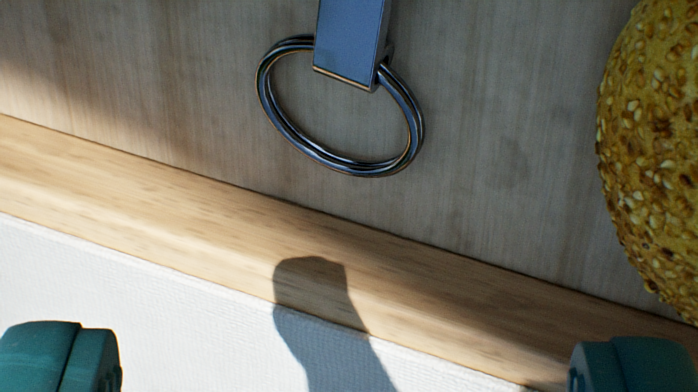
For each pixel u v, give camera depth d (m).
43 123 0.288
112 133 0.281
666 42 0.181
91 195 0.273
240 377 0.282
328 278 0.257
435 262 0.259
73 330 0.150
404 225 0.263
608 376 0.146
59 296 0.290
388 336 0.257
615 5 0.210
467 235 0.257
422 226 0.261
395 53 0.235
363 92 0.244
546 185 0.241
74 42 0.267
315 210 0.269
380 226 0.266
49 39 0.269
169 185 0.274
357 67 0.227
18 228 0.279
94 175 0.276
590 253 0.247
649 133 0.184
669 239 0.189
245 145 0.266
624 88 0.187
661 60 0.181
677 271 0.193
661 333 0.246
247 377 0.281
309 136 0.257
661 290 0.201
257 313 0.264
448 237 0.260
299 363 0.270
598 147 0.200
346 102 0.247
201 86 0.260
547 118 0.230
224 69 0.255
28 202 0.276
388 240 0.263
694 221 0.183
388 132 0.248
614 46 0.197
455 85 0.234
